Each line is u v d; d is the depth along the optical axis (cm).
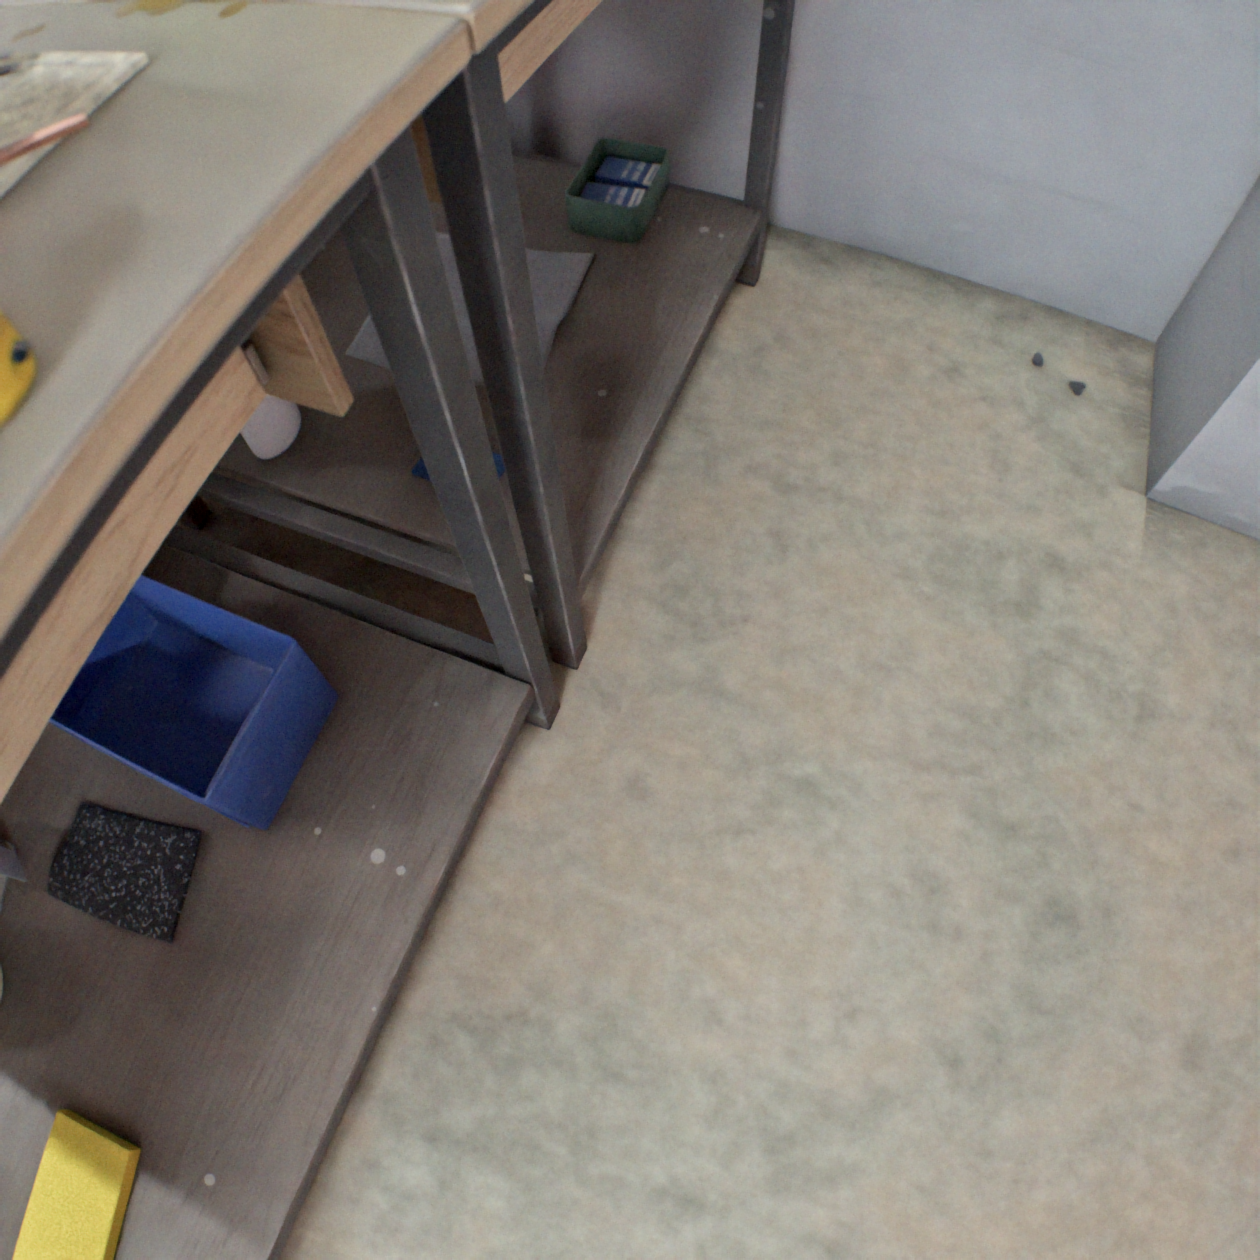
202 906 69.8
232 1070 63.8
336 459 90.6
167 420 25.6
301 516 88.9
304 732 73.7
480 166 38.1
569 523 86.5
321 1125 62.1
